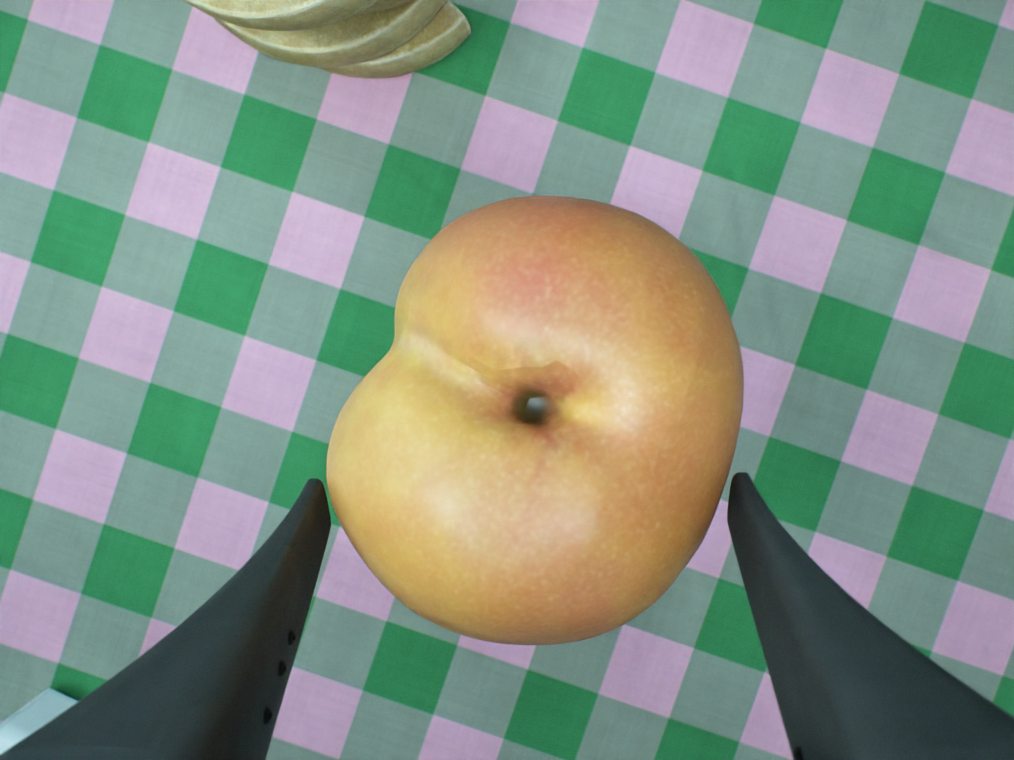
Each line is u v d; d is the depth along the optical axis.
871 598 0.448
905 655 0.125
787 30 0.438
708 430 0.156
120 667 0.453
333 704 0.453
